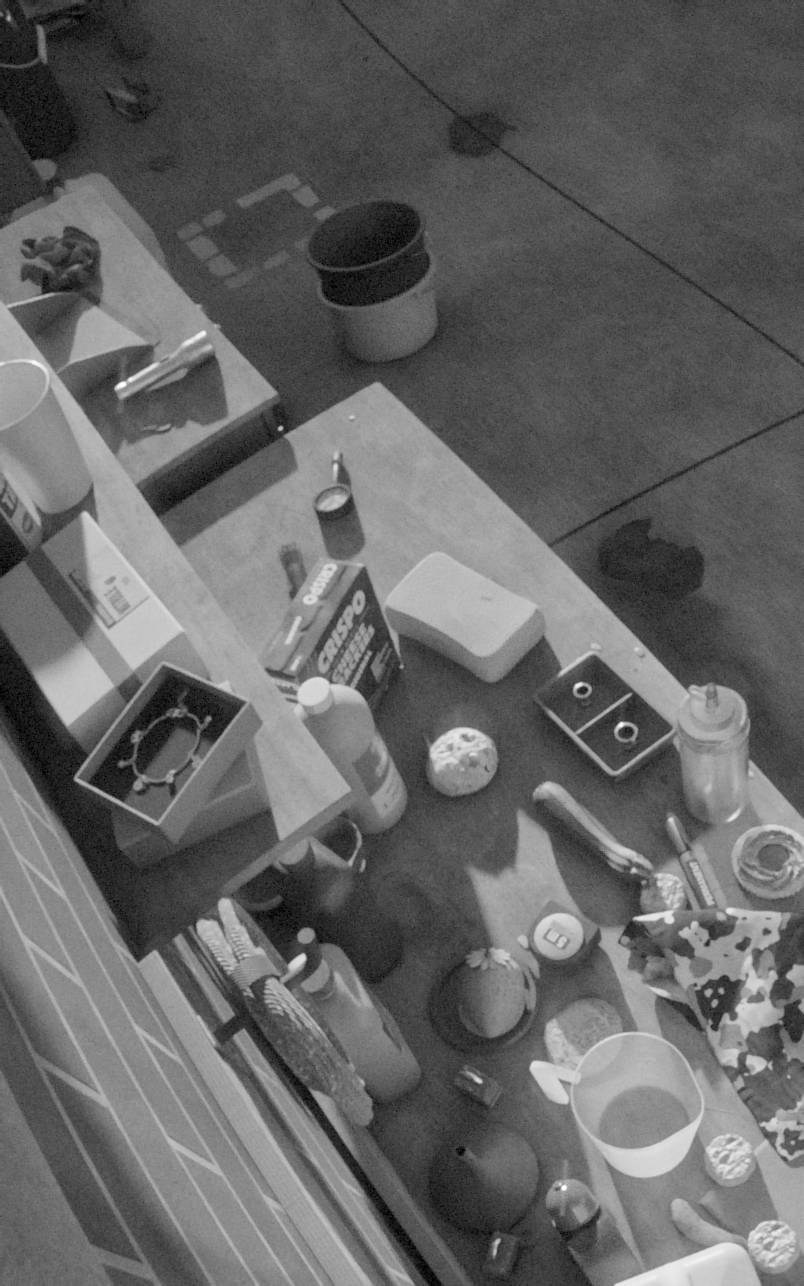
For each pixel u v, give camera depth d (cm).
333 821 139.5
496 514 155.8
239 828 93.2
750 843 143.8
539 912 139.8
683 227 280.9
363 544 154.8
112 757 87.8
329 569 129.4
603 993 141.1
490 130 292.7
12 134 199.0
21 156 201.7
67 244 164.9
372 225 245.6
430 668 150.2
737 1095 138.9
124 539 100.2
